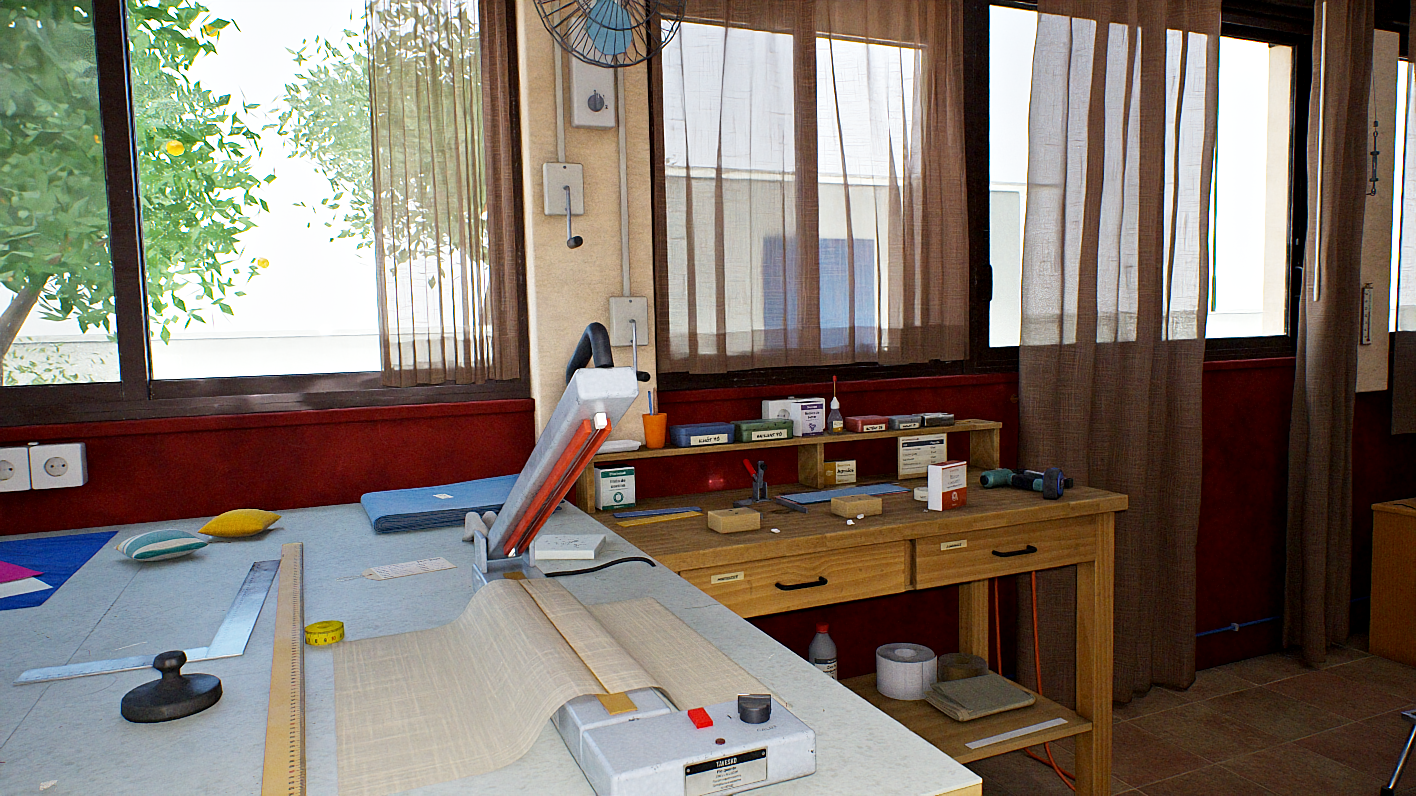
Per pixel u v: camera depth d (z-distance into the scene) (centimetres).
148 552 144.5
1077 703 222.9
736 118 229.3
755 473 220.1
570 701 77.2
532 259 210.2
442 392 212.1
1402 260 334.3
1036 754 256.9
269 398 197.7
